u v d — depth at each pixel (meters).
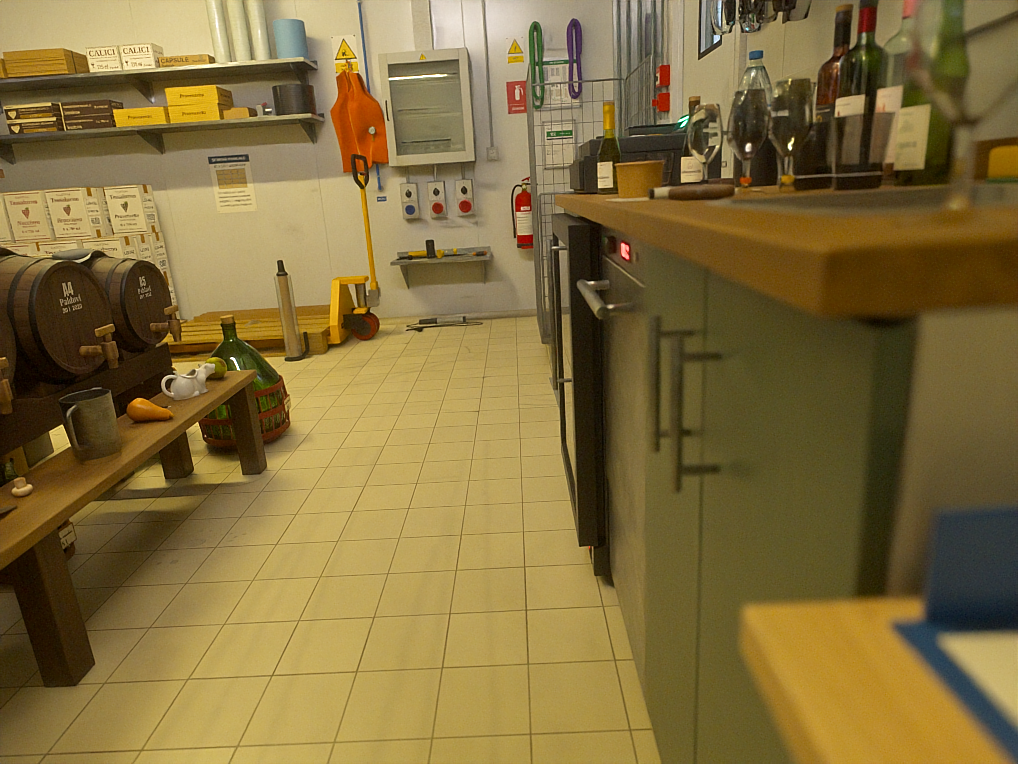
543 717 1.215
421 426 2.767
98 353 1.780
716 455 0.608
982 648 0.290
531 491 2.115
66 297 1.739
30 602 1.316
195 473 2.433
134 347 2.100
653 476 0.919
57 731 1.258
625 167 1.167
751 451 0.513
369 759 1.150
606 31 4.421
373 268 4.397
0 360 1.402
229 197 4.751
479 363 3.702
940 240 0.307
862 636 0.310
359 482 2.265
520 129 4.601
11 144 4.666
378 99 4.557
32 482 1.476
